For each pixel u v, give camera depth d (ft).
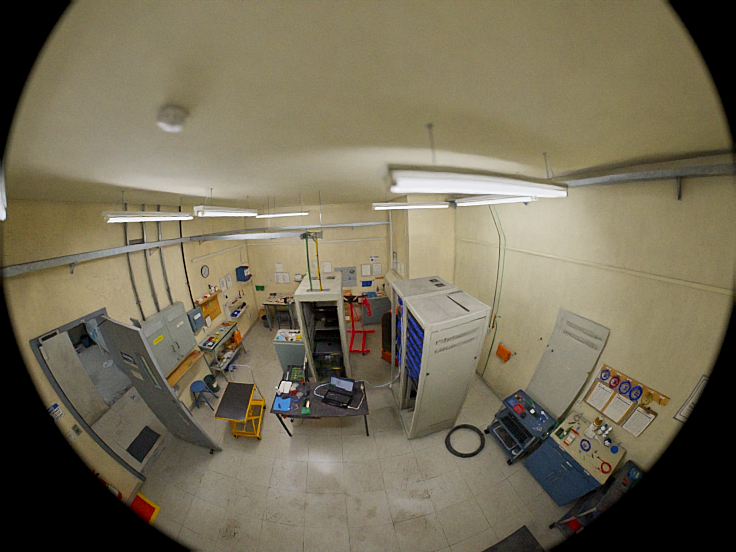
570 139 1.706
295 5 0.498
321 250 16.552
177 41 0.378
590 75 0.517
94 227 1.849
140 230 4.261
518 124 1.772
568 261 3.992
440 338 4.339
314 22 0.649
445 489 1.828
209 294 8.659
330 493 1.975
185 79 0.705
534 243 5.629
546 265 4.969
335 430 5.236
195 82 0.790
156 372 2.156
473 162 3.859
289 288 16.247
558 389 2.706
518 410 3.162
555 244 4.603
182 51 0.468
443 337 4.352
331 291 7.269
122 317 2.487
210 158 2.394
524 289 5.984
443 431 4.707
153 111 0.801
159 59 0.403
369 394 7.760
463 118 1.905
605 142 1.317
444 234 11.764
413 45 0.881
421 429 4.576
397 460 3.563
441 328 4.323
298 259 16.292
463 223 10.893
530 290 5.644
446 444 3.905
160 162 1.822
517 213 6.545
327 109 1.747
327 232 16.570
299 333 9.722
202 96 0.983
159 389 2.065
